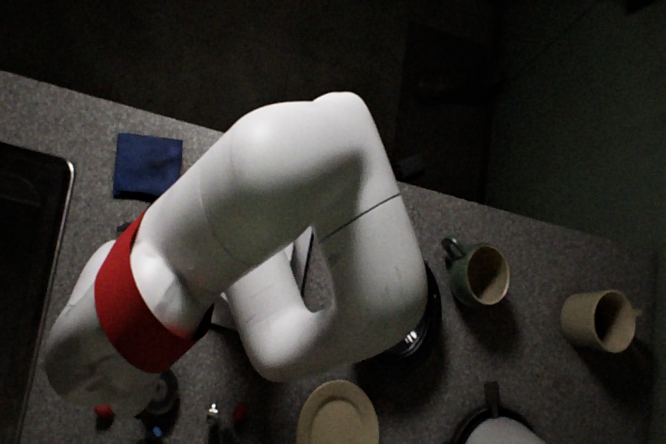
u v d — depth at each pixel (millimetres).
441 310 808
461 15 1959
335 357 433
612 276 937
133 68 1739
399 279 385
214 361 810
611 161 1140
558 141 1381
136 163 809
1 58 1674
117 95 1720
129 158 808
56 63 1700
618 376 917
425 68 1907
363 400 824
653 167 1007
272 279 545
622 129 1120
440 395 862
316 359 452
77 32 1722
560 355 904
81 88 1704
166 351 369
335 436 823
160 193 812
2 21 1687
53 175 799
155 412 756
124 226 769
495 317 893
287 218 330
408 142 1863
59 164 801
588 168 1224
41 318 773
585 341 851
